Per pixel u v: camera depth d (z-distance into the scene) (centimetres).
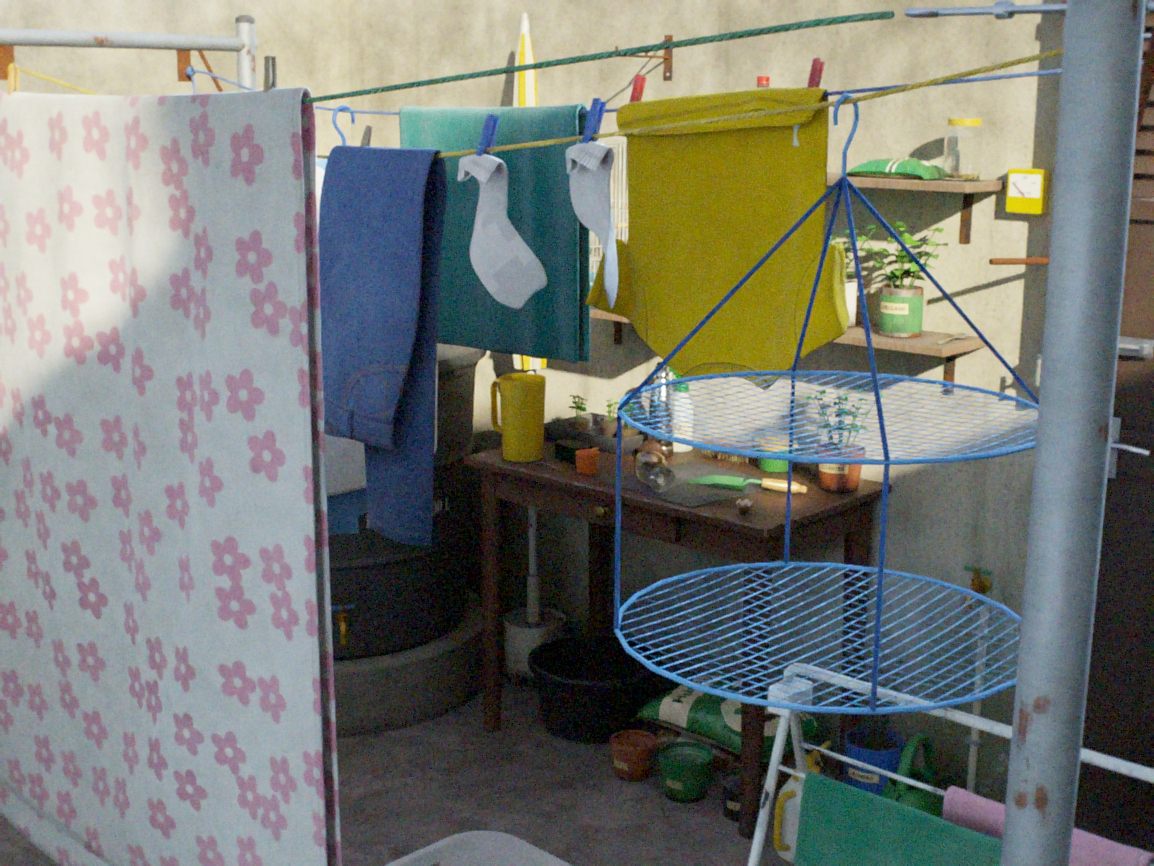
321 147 482.2
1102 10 77.3
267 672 175.8
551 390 444.7
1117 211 79.6
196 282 171.4
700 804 367.7
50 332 195.8
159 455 182.1
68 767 216.6
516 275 194.4
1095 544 84.2
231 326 165.5
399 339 207.2
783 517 336.6
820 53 362.0
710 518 338.0
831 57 360.0
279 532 168.7
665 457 377.6
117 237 185.3
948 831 182.4
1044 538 84.5
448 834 351.6
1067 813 87.8
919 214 350.5
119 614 199.7
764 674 342.8
